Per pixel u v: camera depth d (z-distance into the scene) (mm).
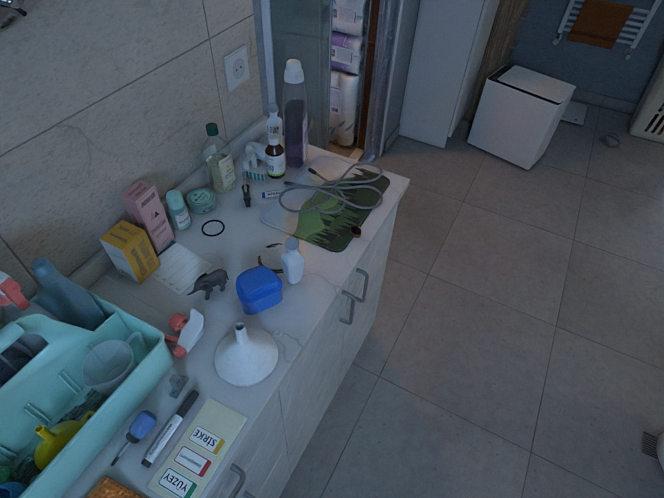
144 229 957
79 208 867
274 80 1354
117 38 803
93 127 827
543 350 1841
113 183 920
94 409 765
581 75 3168
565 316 1961
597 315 1970
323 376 1274
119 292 939
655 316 1976
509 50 2877
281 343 868
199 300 931
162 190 1064
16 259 787
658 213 2448
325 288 963
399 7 2061
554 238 2290
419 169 2650
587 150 2841
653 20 2772
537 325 1924
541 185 2583
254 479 999
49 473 627
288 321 903
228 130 1213
